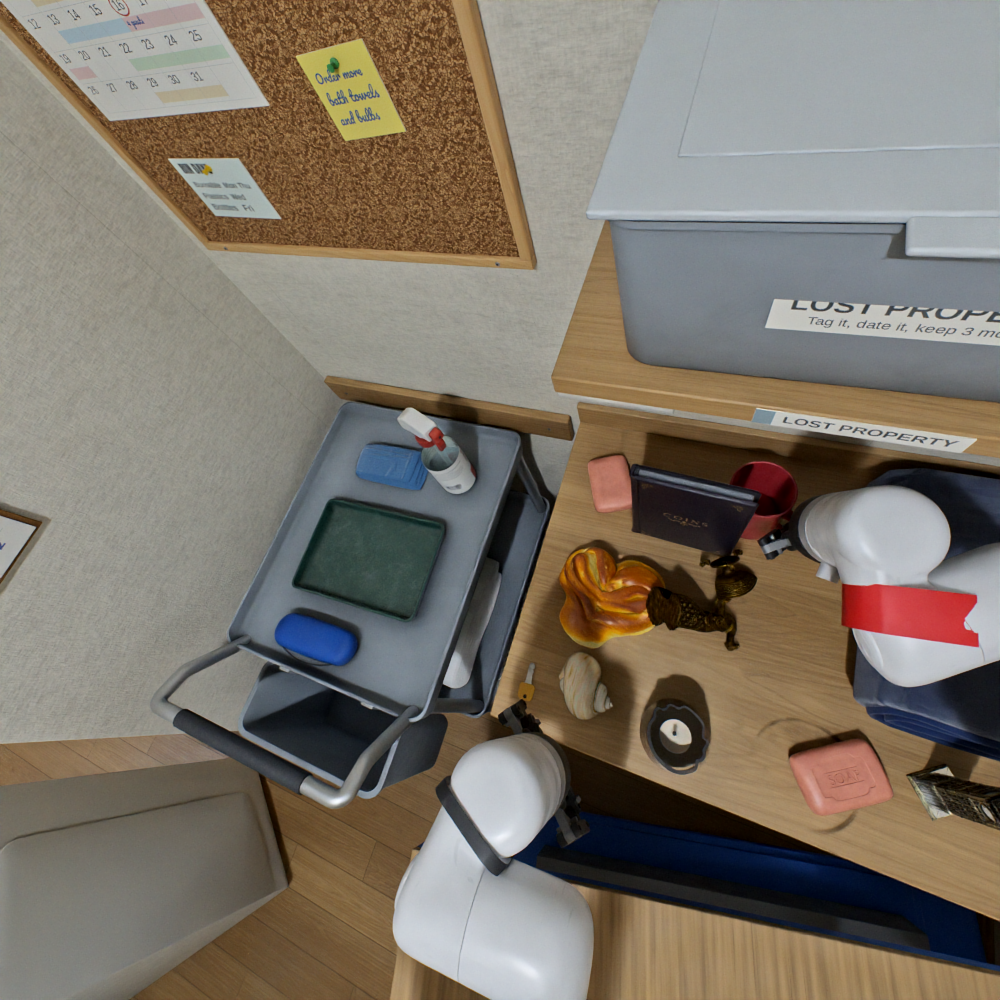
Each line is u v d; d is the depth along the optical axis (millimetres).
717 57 251
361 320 825
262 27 425
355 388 1042
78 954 905
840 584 670
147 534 799
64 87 555
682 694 660
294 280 782
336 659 820
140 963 1014
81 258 646
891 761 581
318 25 409
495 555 1224
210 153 579
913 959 635
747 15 259
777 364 294
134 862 1080
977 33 215
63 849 980
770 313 258
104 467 721
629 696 674
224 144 559
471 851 356
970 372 256
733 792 604
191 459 843
